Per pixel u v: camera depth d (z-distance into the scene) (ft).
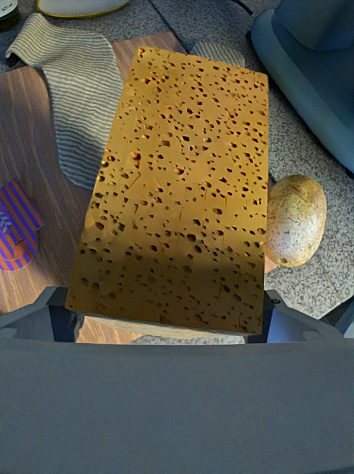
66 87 1.088
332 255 1.067
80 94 1.094
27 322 0.314
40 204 0.947
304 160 1.189
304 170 1.172
